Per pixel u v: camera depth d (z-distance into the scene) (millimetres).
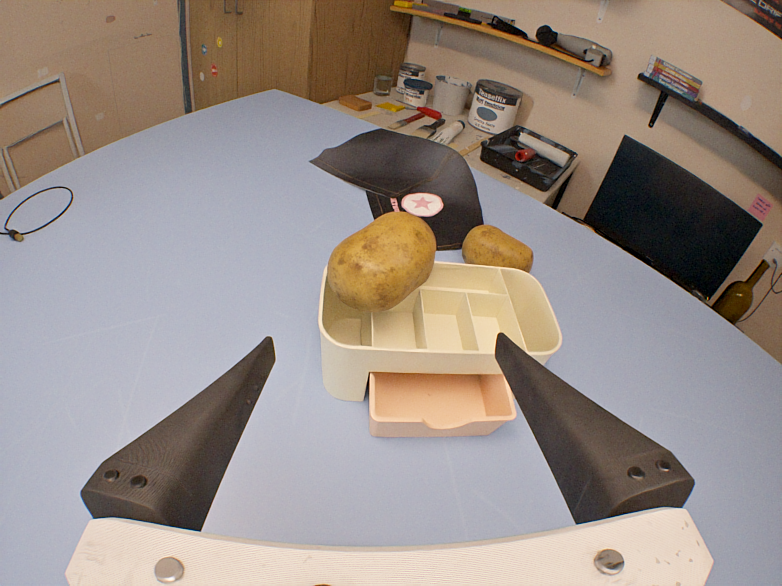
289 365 372
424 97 1314
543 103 1240
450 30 1288
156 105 1507
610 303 512
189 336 374
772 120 712
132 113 1424
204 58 1422
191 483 82
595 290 528
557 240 605
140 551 51
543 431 111
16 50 788
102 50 1117
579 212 1376
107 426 285
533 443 344
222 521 254
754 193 869
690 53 803
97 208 502
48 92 1017
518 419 362
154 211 513
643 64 931
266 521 262
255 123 772
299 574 52
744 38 646
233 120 776
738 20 627
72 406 287
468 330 331
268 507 271
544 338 353
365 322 369
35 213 474
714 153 916
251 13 1116
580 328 466
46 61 931
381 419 292
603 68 949
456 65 1364
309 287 450
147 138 685
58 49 946
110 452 269
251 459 298
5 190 1050
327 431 329
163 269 435
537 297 373
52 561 181
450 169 643
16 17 703
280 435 319
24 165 1084
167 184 567
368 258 279
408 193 606
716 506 290
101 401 300
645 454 78
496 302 360
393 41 1347
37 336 327
